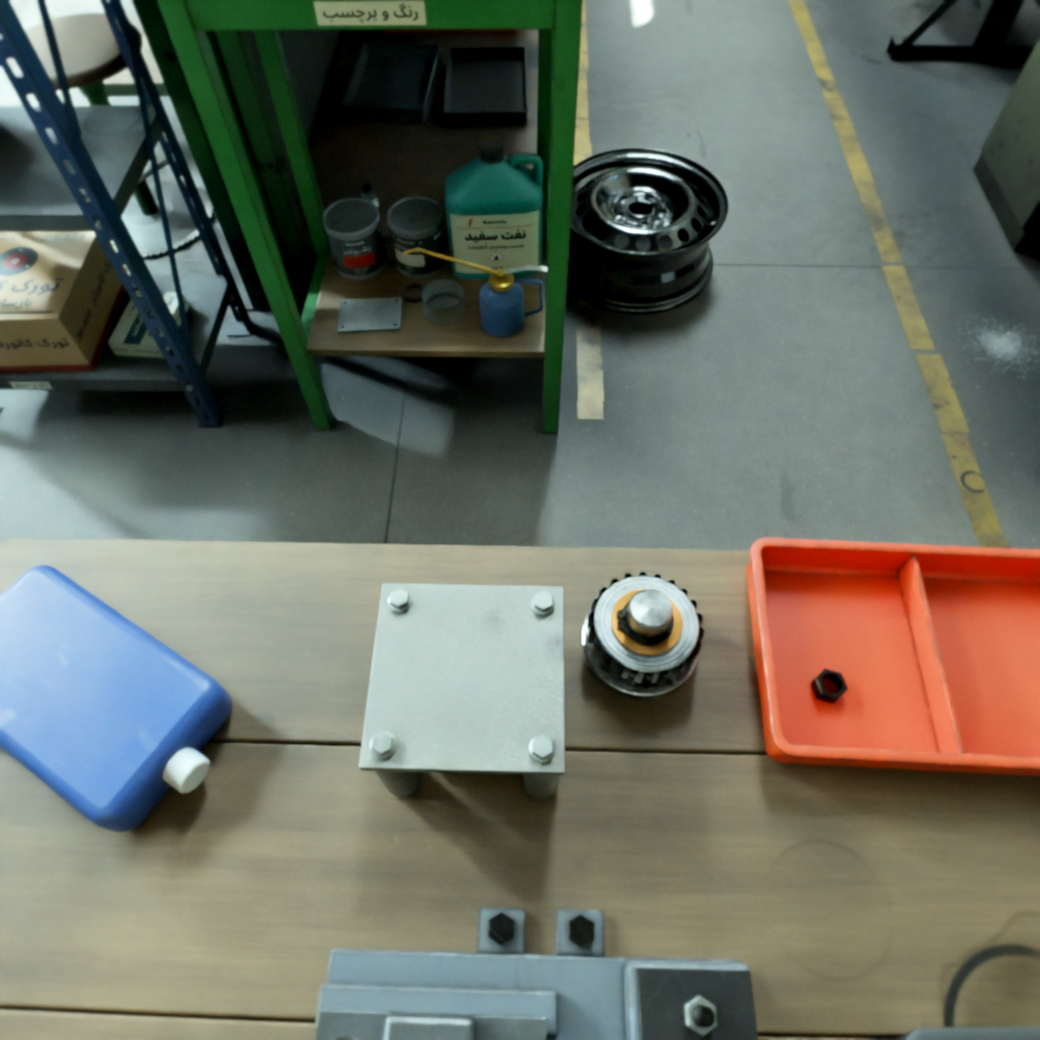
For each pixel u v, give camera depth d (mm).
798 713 443
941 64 2484
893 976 375
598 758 434
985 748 430
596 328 1844
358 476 1617
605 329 1842
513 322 1472
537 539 1530
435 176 1817
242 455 1651
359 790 426
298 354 1486
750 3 2716
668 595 451
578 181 1913
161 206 1405
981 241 2005
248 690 458
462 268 1565
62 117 1107
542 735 368
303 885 400
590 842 410
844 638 467
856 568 490
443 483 1605
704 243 1743
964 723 438
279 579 498
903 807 418
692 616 444
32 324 1472
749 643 471
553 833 413
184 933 389
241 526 1554
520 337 1499
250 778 430
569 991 364
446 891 398
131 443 1672
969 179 2149
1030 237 1944
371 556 507
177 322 1639
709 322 1852
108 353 1613
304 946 385
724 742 438
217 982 377
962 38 2477
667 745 438
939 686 433
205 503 1585
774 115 2329
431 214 1520
